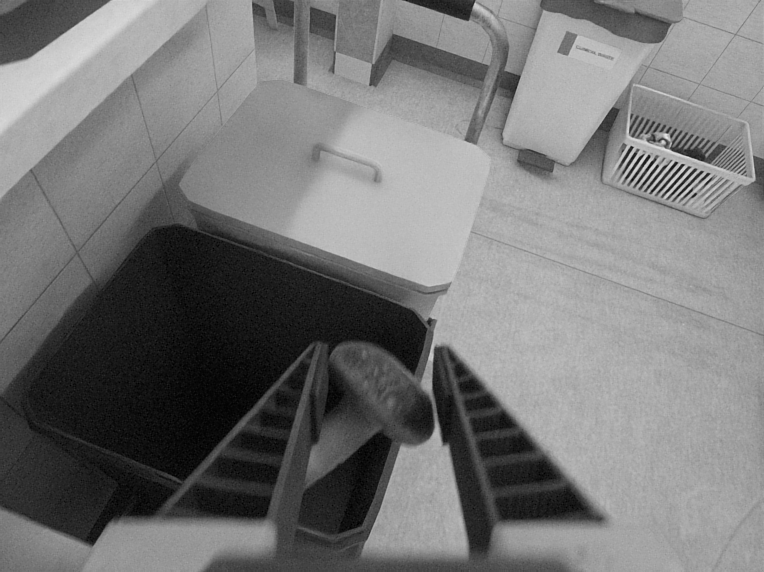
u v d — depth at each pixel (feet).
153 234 2.280
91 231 2.443
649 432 4.881
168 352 2.822
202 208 2.375
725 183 6.451
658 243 6.229
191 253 2.450
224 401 3.870
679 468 4.731
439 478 4.375
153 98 2.545
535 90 5.947
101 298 2.080
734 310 5.841
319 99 2.851
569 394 4.974
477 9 2.425
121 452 2.668
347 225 2.408
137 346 2.480
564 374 5.083
